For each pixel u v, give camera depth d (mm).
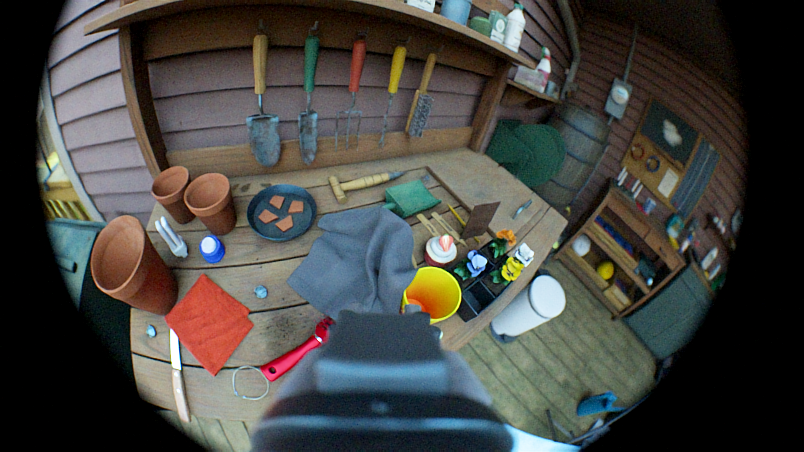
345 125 624
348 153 609
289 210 407
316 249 336
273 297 239
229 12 261
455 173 667
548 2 799
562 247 1224
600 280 854
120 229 92
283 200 428
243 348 138
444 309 224
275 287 257
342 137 571
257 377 105
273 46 404
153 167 252
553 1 804
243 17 284
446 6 422
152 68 228
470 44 595
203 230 288
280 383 112
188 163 349
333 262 316
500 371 529
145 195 313
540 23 835
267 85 434
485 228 438
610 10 813
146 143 223
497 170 741
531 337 696
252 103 440
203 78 332
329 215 428
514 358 588
